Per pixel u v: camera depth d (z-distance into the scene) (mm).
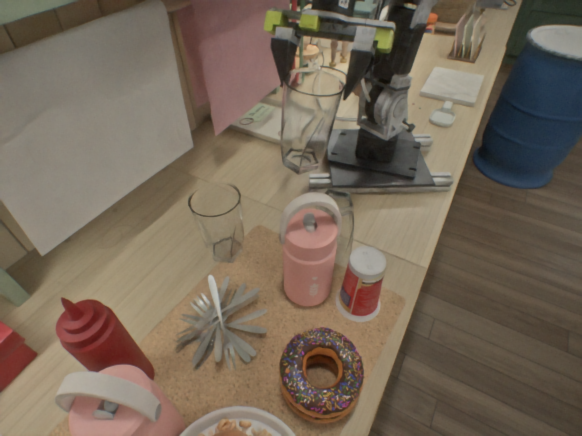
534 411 1272
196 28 552
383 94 633
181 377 482
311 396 402
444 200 721
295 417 447
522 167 2004
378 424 1249
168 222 688
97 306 369
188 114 874
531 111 1806
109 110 470
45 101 392
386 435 1225
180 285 588
